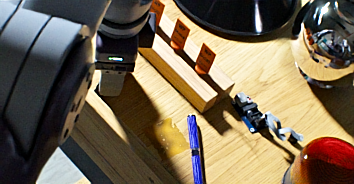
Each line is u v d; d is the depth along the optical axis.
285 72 1.172
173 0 1.206
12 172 0.436
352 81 1.115
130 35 0.897
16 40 0.433
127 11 0.838
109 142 0.979
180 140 1.054
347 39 1.069
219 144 1.066
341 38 1.069
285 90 1.151
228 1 1.181
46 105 0.441
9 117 0.432
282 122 1.114
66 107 0.448
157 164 0.940
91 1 0.482
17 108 0.429
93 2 0.484
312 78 1.138
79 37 0.459
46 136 0.444
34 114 0.429
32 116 0.429
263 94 1.136
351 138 1.126
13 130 0.435
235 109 1.107
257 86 1.143
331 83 1.123
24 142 0.437
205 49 1.060
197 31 1.179
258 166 1.059
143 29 0.921
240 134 1.084
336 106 1.156
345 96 1.171
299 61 1.127
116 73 0.945
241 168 1.051
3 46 0.431
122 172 0.991
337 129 1.130
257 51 1.184
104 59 0.909
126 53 0.897
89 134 1.008
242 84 1.138
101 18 0.501
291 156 1.082
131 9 0.836
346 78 1.104
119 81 0.968
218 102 1.105
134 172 0.968
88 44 0.463
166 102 1.087
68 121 0.461
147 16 0.886
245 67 1.159
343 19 1.076
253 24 1.195
